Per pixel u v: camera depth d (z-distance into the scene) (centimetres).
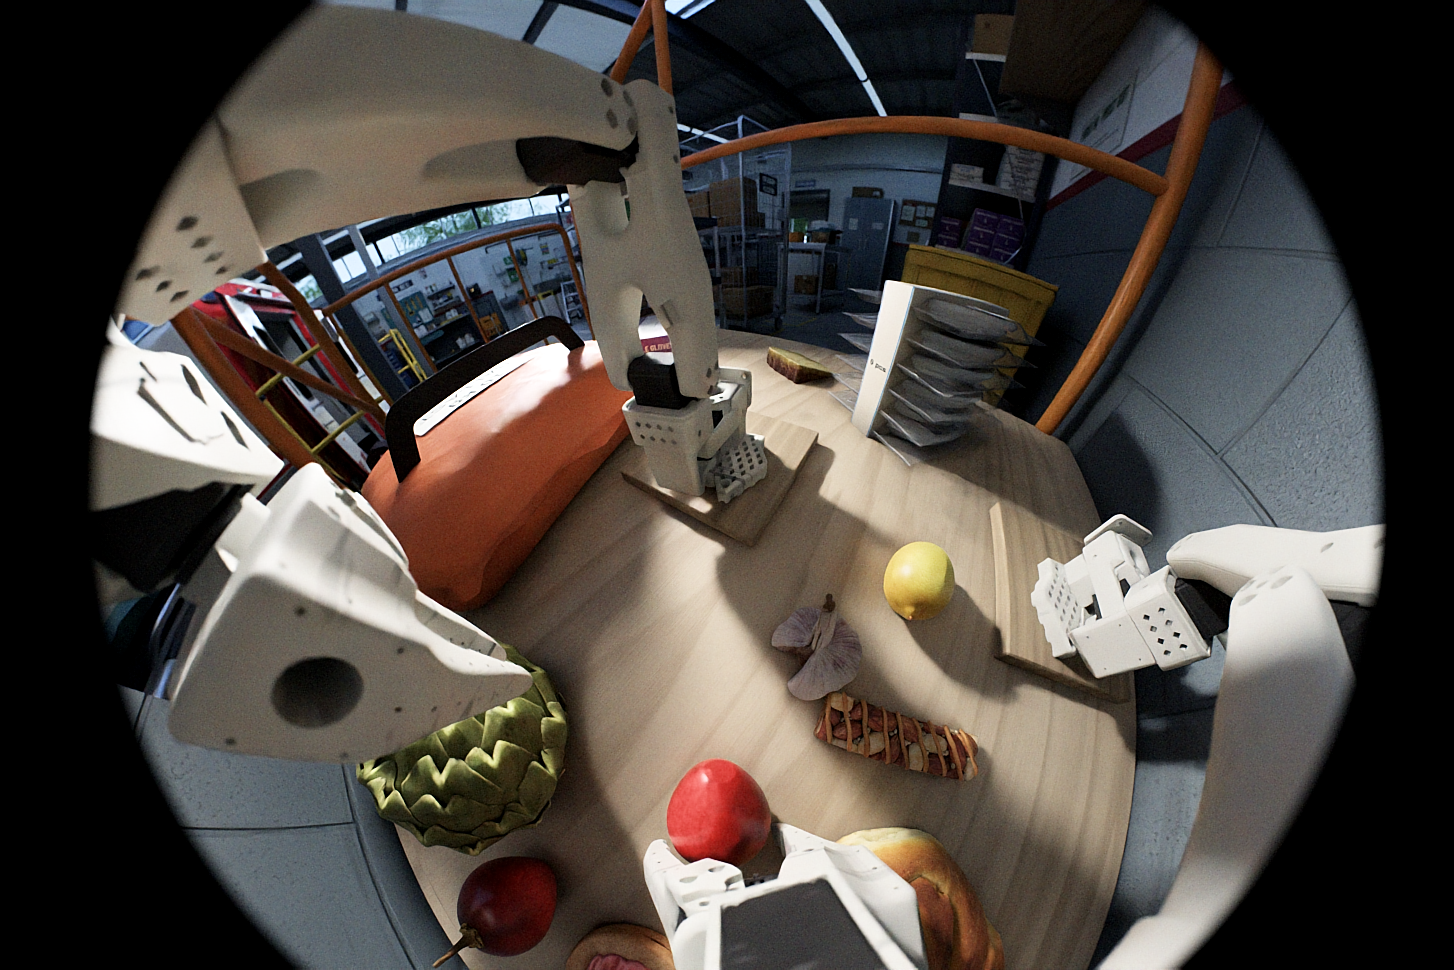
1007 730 9.8
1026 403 51.1
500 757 5.9
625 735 12.4
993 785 7.7
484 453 15.8
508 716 7.4
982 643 14.2
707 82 132.4
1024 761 8.0
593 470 27.0
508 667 6.3
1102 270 19.7
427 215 199.8
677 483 19.0
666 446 15.8
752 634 16.8
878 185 268.4
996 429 32.6
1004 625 13.7
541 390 20.5
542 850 6.5
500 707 7.5
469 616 16.8
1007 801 6.7
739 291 179.3
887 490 25.0
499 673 5.4
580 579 19.8
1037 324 35.7
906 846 5.6
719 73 120.0
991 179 67.7
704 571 20.2
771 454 26.7
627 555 21.4
